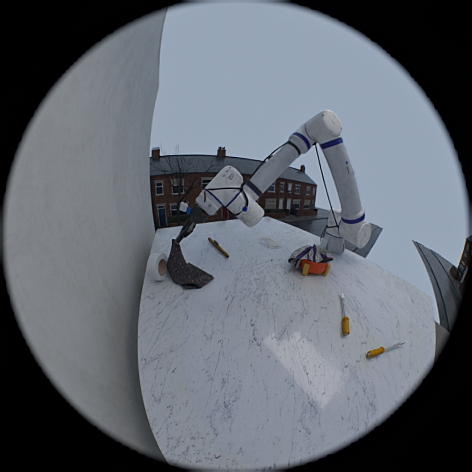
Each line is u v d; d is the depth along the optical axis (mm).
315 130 427
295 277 567
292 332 314
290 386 162
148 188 1394
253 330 334
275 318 371
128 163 641
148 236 1253
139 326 291
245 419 94
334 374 153
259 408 119
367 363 130
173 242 518
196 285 509
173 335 295
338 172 475
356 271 554
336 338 256
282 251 810
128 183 683
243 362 239
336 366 173
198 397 141
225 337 311
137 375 234
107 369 122
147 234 1216
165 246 834
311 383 154
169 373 184
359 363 146
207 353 259
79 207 211
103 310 255
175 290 475
